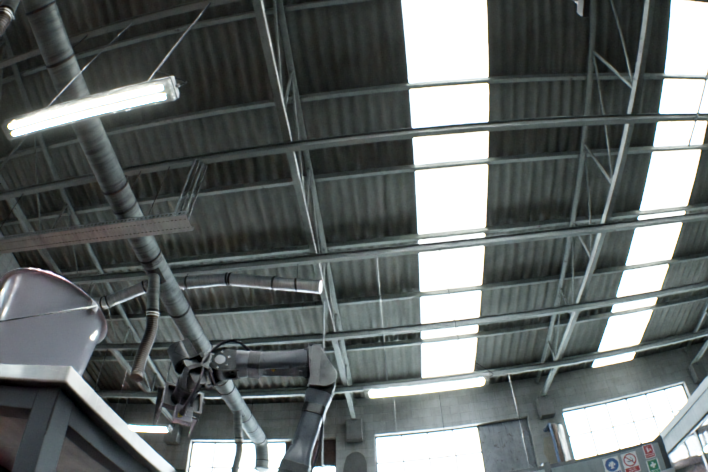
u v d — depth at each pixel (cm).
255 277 604.4
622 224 593.2
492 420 921.9
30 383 62.3
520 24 564.1
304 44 587.5
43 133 650.5
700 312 886.9
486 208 729.7
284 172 700.7
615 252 783.7
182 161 523.1
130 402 1058.7
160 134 658.5
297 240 770.6
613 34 559.9
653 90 604.8
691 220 578.0
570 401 917.2
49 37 337.8
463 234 744.2
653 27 547.4
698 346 934.9
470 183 707.2
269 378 979.7
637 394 896.2
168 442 955.9
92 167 430.4
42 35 334.3
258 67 605.1
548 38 570.1
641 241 769.0
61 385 61.8
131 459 78.6
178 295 567.0
